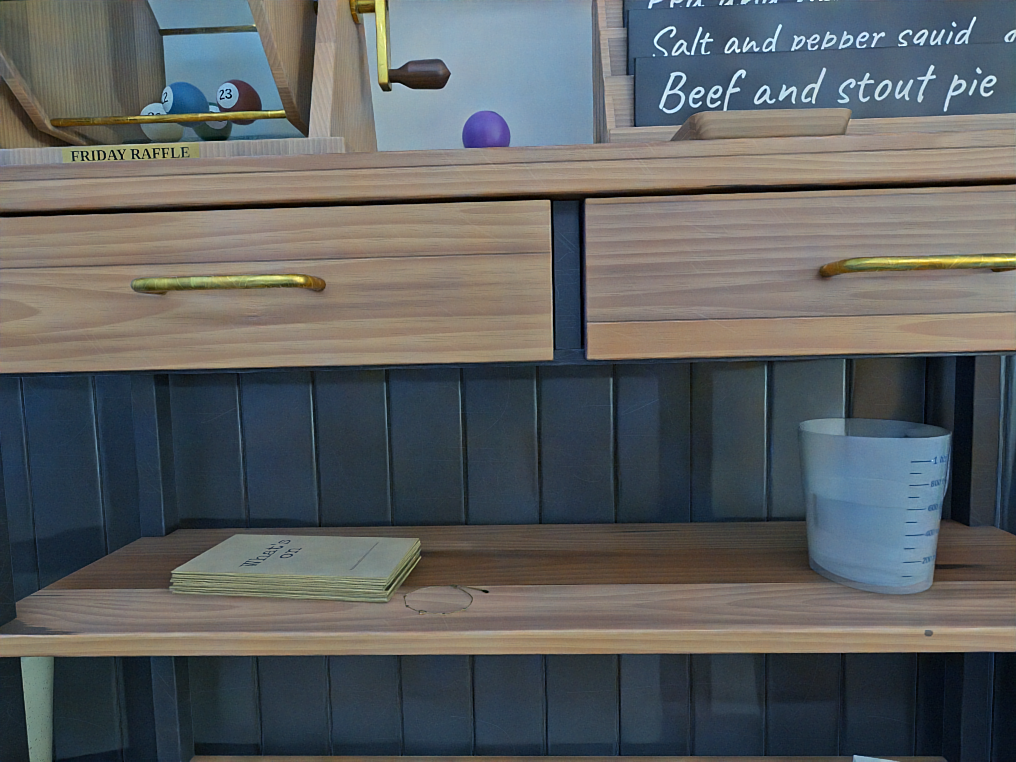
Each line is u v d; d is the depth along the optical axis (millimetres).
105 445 743
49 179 412
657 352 410
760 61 500
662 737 746
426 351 416
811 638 434
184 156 437
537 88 691
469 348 414
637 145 397
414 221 409
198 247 415
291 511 740
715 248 403
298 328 417
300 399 729
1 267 421
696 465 719
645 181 399
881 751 738
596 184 400
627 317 409
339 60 478
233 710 763
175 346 421
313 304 416
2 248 420
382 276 413
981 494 648
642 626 445
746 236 402
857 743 738
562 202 421
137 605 502
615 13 560
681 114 505
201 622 468
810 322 405
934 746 735
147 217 415
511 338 413
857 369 703
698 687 740
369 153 404
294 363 419
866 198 397
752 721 741
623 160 398
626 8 549
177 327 420
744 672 736
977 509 649
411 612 477
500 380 719
